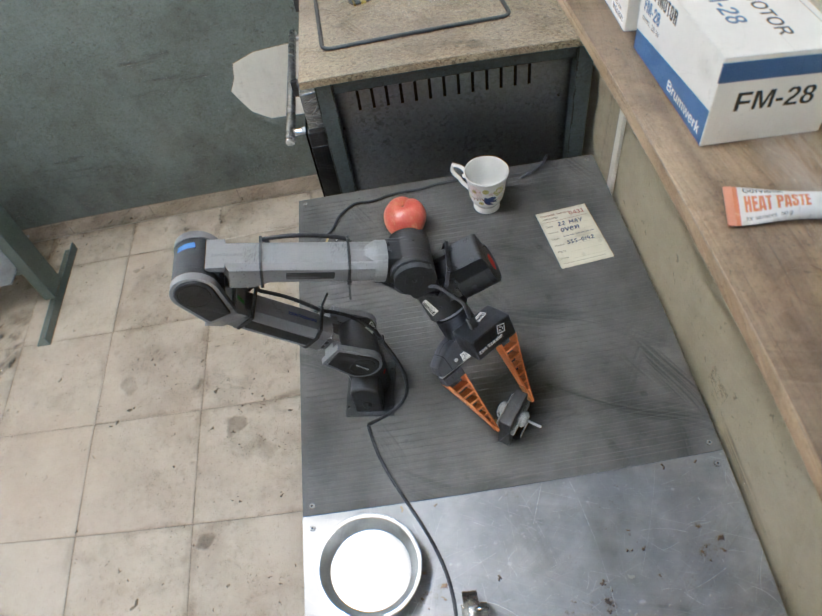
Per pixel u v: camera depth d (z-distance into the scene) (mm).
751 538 817
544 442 946
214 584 1724
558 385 1001
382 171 1421
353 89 1183
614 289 1100
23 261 2242
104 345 2303
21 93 2124
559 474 913
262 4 1991
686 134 538
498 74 1245
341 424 1007
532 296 1113
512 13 1206
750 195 467
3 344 2371
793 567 749
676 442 917
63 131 2280
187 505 1879
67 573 1784
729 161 511
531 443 947
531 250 1178
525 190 1276
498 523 881
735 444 883
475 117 1326
